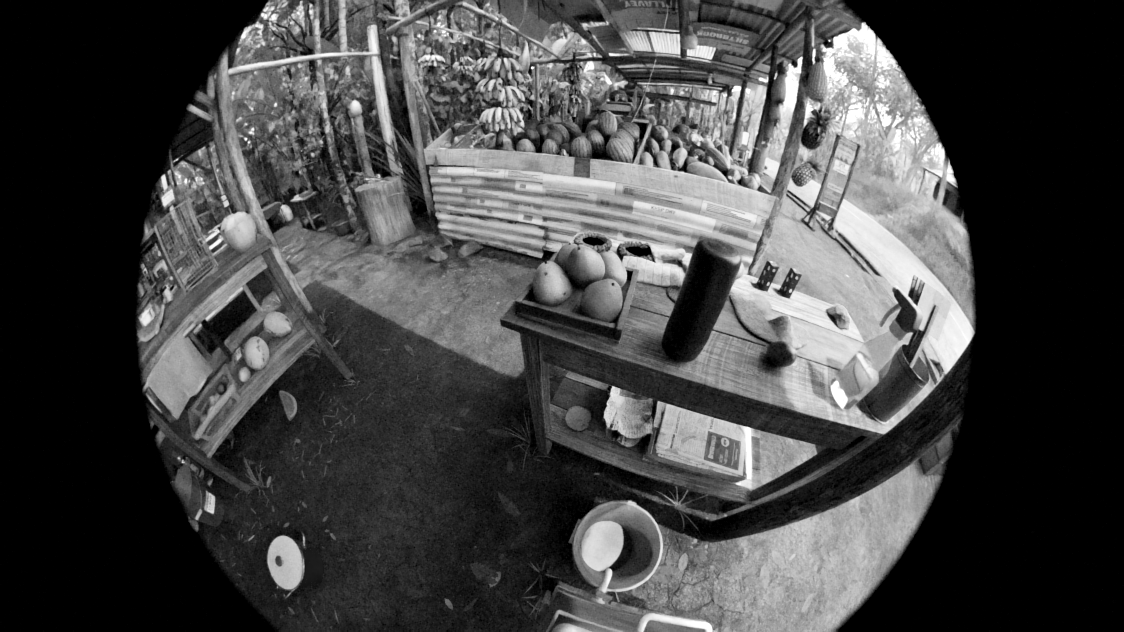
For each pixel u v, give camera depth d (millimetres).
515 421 1085
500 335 1477
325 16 2220
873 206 6693
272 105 4083
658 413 828
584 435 845
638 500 825
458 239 2378
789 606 381
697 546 664
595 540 722
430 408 1115
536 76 3014
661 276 588
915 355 206
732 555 611
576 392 976
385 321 1560
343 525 664
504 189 1965
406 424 1044
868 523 472
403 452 943
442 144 2221
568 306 504
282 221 3814
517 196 1958
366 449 928
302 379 1165
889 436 196
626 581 516
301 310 885
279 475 732
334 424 993
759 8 800
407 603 505
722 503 769
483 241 2276
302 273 2119
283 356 886
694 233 1543
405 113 2619
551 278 455
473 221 2245
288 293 809
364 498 768
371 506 750
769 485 562
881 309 1650
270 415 950
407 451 949
